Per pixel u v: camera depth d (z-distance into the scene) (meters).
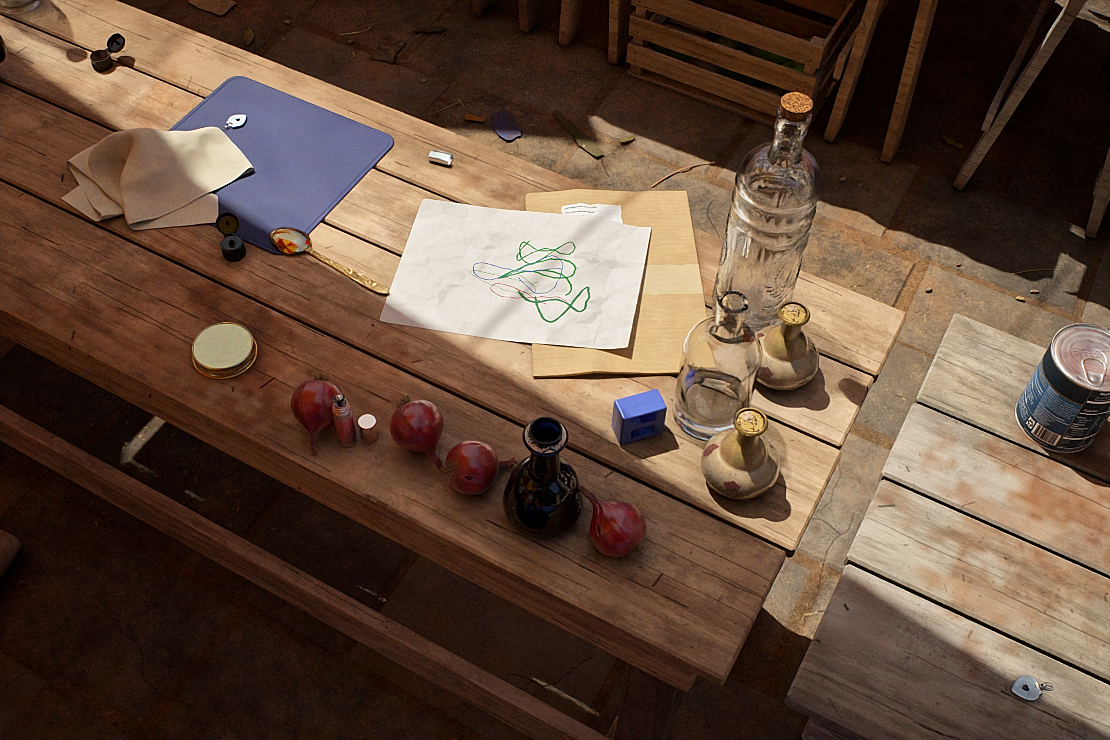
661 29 2.680
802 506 1.233
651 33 2.703
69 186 1.505
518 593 1.252
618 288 1.402
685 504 1.243
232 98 1.614
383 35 2.907
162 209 1.474
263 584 1.683
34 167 1.526
